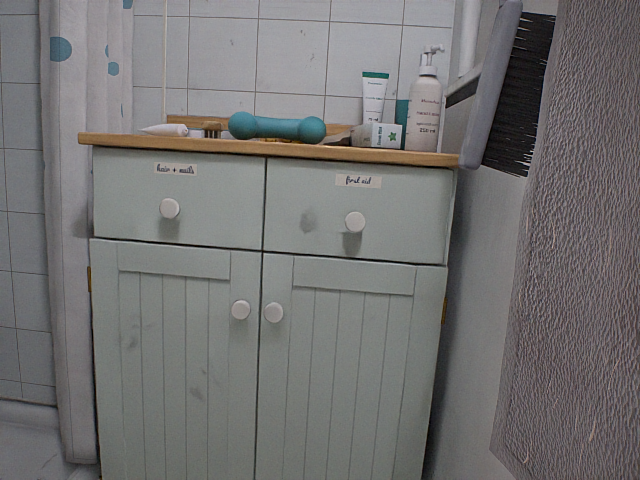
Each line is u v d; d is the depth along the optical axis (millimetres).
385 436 785
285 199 718
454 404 700
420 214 705
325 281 737
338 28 972
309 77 996
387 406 774
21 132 1071
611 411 154
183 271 754
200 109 1029
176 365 793
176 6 991
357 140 786
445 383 774
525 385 236
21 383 1201
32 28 1023
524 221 239
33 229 1115
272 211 723
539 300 227
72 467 1039
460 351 695
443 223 705
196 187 726
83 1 792
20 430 1153
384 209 708
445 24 953
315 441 798
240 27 988
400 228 712
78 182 850
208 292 762
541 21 357
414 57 971
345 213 714
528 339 236
